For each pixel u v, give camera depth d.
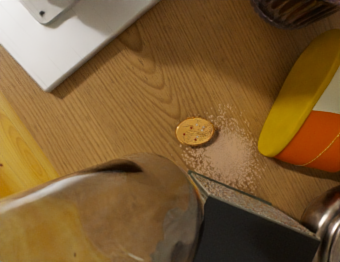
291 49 0.237
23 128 0.937
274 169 0.244
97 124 0.218
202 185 0.178
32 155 0.950
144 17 0.216
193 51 0.224
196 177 0.199
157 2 0.214
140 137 0.224
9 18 0.192
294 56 0.238
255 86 0.235
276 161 0.244
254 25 0.230
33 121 0.210
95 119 0.217
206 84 0.228
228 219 0.161
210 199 0.159
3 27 0.192
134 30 0.216
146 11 0.213
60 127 0.214
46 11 0.191
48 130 0.213
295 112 0.196
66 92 0.212
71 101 0.213
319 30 0.239
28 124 0.210
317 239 0.172
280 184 0.246
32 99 0.209
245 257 0.165
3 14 0.191
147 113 0.223
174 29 0.220
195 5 0.221
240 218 0.162
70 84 0.212
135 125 0.222
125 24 0.205
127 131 0.222
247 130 0.237
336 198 0.209
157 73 0.221
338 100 0.183
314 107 0.186
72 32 0.199
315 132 0.193
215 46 0.226
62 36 0.198
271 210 0.201
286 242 0.169
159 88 0.223
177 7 0.219
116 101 0.218
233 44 0.229
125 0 0.202
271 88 0.237
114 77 0.216
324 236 0.199
